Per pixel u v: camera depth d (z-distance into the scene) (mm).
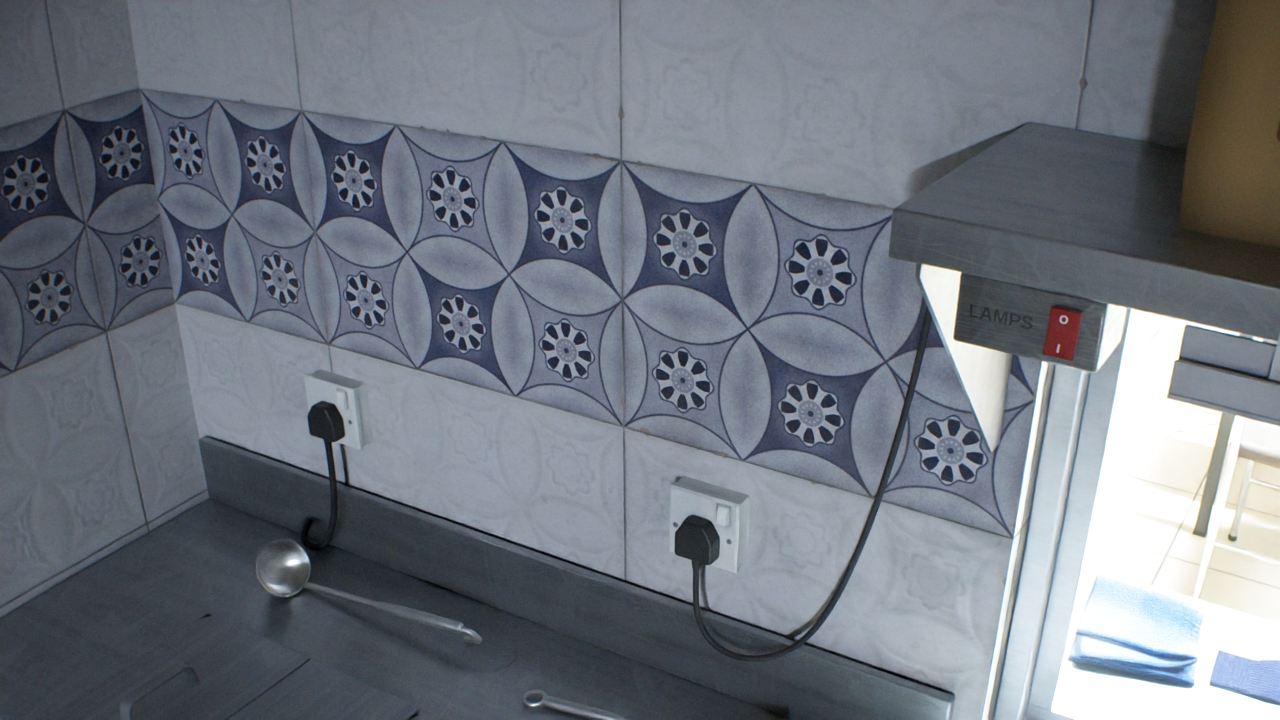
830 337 1277
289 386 1749
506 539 1654
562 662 1596
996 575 1297
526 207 1402
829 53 1144
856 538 1368
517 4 1290
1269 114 766
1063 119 1061
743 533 1431
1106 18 1005
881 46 1115
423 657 1603
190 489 1928
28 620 1662
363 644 1625
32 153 1538
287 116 1528
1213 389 774
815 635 1457
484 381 1551
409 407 1641
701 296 1335
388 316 1588
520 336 1489
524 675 1574
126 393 1775
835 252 1232
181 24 1553
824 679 1451
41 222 1579
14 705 1512
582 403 1485
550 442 1539
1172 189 909
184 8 1538
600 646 1620
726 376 1363
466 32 1338
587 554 1590
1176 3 971
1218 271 763
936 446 1268
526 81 1327
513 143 1372
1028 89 1065
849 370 1282
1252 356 767
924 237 852
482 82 1357
